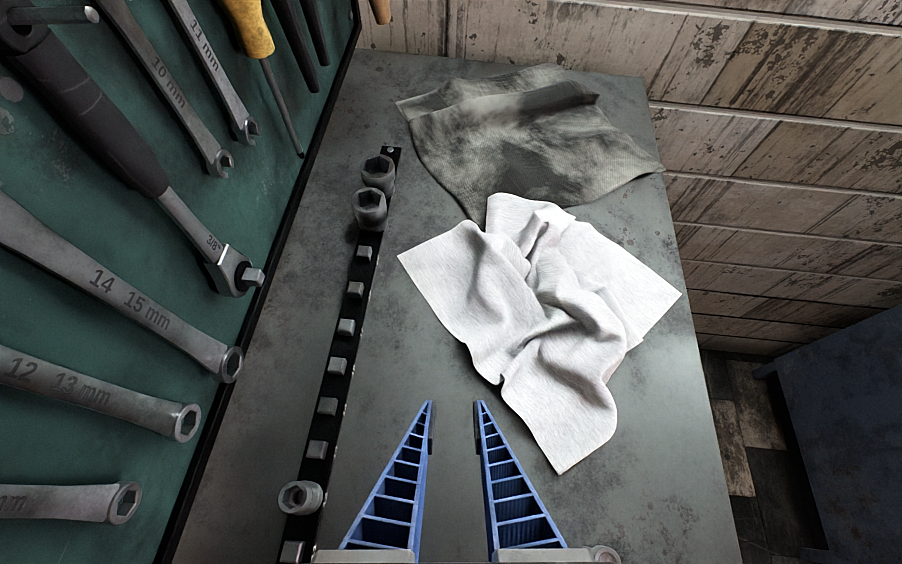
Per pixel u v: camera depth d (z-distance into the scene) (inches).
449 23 22.68
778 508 50.55
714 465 13.63
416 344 15.09
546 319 15.45
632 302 16.38
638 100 22.57
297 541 11.52
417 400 14.12
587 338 14.58
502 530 4.90
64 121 6.70
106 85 7.39
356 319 15.18
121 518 8.09
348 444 13.32
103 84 7.32
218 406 11.74
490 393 14.37
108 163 7.16
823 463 46.24
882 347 41.20
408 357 14.84
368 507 5.20
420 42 23.75
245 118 11.17
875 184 30.16
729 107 25.72
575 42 23.01
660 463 13.56
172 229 9.44
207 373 11.39
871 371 42.03
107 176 7.60
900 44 21.68
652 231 18.22
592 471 13.33
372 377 14.42
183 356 10.29
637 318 16.04
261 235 13.64
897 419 39.16
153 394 9.38
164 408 9.04
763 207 33.25
